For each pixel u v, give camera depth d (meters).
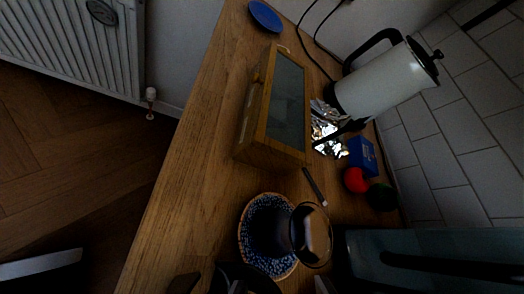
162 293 0.176
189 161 0.242
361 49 0.501
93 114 0.964
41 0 0.545
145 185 0.956
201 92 0.300
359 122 0.265
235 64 0.376
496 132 0.403
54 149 0.828
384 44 0.686
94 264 0.748
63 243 0.728
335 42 0.692
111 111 1.016
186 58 0.801
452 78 0.504
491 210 0.375
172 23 0.671
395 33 0.433
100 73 0.780
